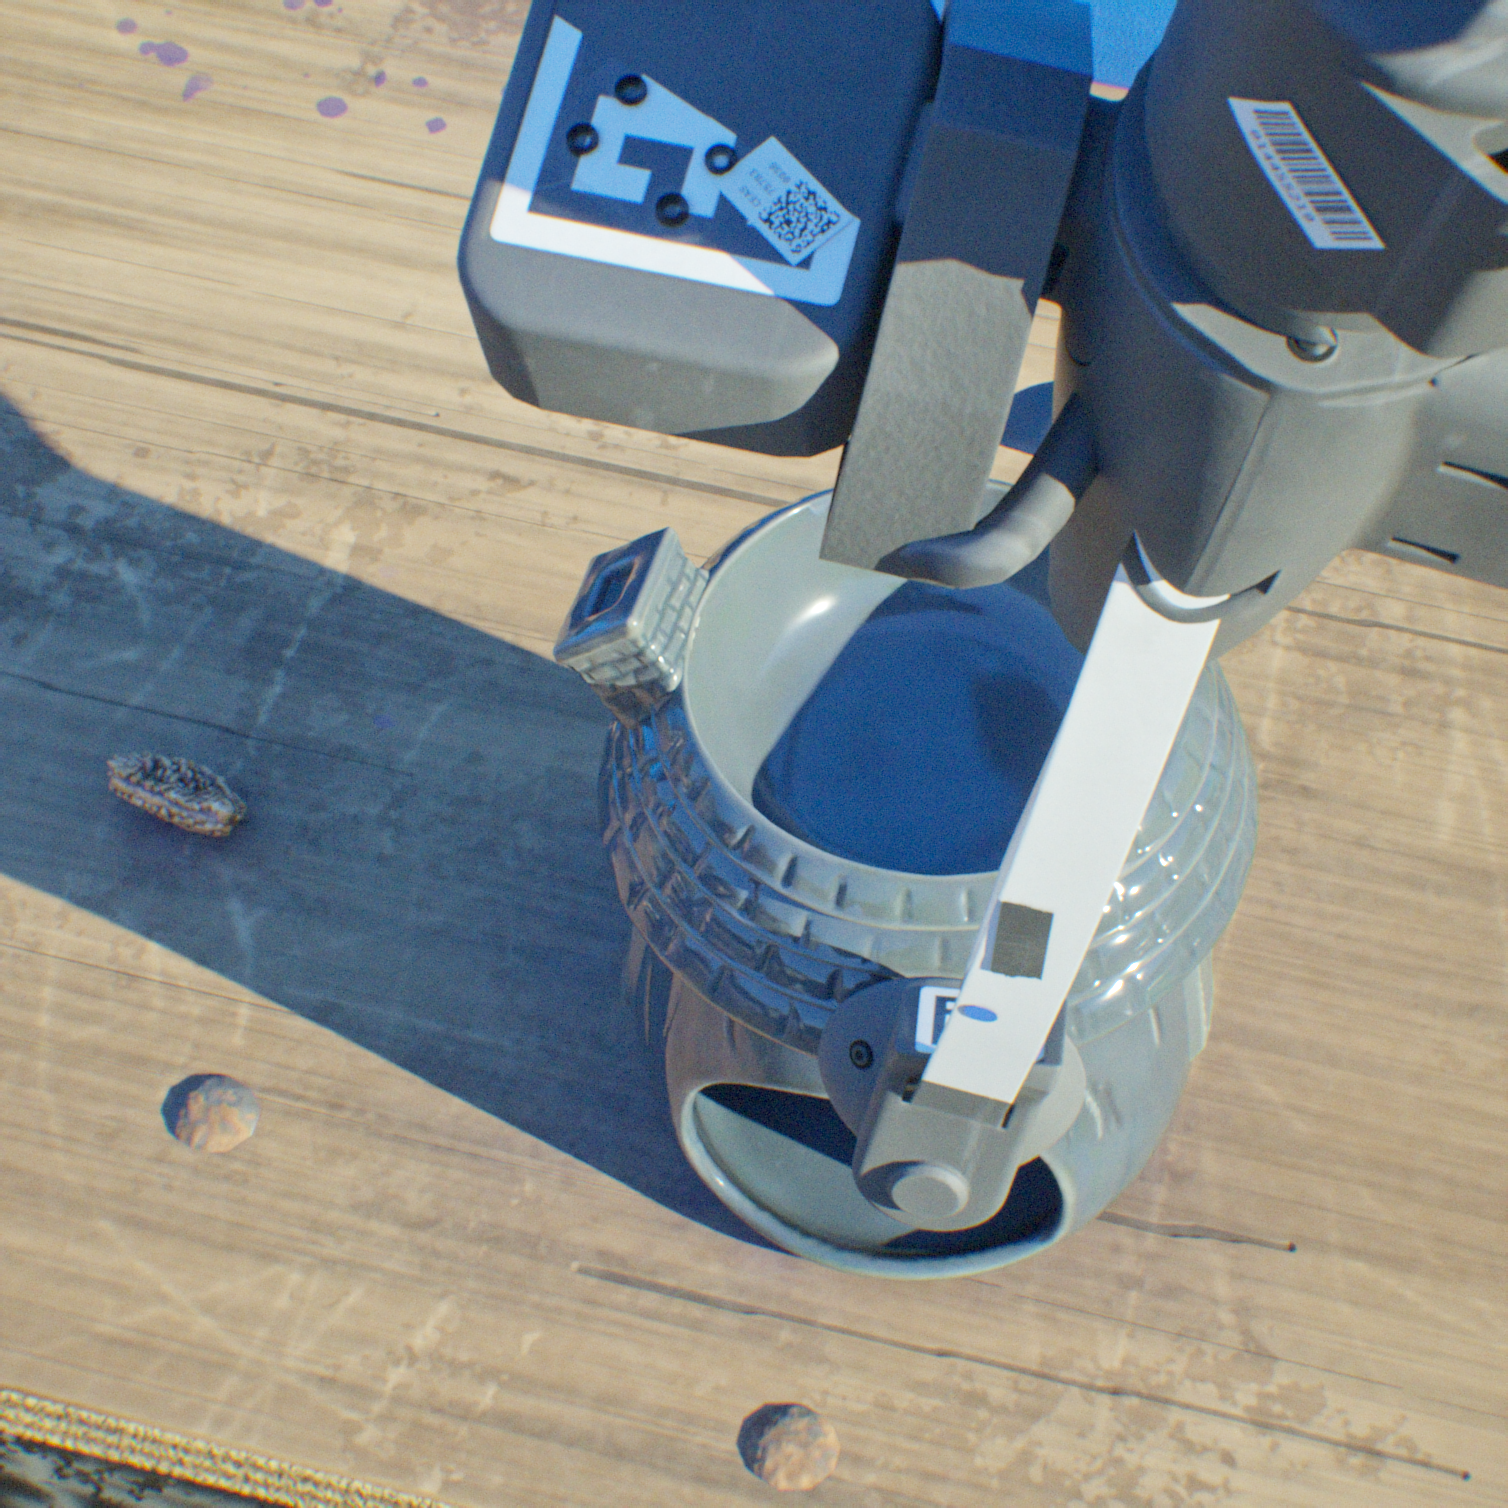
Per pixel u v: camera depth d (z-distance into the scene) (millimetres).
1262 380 454
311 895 783
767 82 485
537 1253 740
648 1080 733
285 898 783
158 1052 764
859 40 486
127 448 845
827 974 651
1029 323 467
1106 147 465
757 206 479
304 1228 743
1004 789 676
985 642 692
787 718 683
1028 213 460
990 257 463
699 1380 726
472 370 857
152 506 837
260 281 871
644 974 717
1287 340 454
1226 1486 714
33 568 828
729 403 482
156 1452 729
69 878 786
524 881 785
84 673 813
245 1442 719
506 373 492
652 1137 754
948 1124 618
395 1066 762
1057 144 456
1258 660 815
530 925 780
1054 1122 638
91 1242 741
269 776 799
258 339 862
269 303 868
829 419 485
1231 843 671
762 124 483
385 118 898
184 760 788
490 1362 728
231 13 916
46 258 875
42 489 839
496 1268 738
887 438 478
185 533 833
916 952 645
